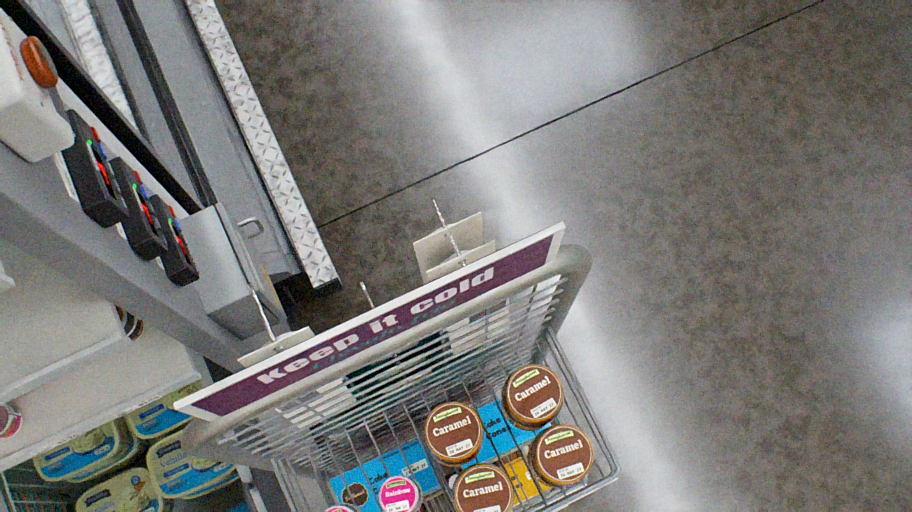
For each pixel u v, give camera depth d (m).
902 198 2.764
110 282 1.064
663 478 2.554
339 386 0.921
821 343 2.651
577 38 2.892
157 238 1.190
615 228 2.736
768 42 2.892
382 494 1.076
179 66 2.480
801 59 2.878
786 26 2.907
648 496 2.542
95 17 1.801
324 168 2.780
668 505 2.536
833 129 2.819
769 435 2.585
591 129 2.815
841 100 2.843
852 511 2.533
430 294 0.739
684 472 2.559
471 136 2.808
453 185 2.768
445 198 2.757
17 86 0.789
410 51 2.878
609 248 2.720
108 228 1.096
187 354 1.413
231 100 2.610
